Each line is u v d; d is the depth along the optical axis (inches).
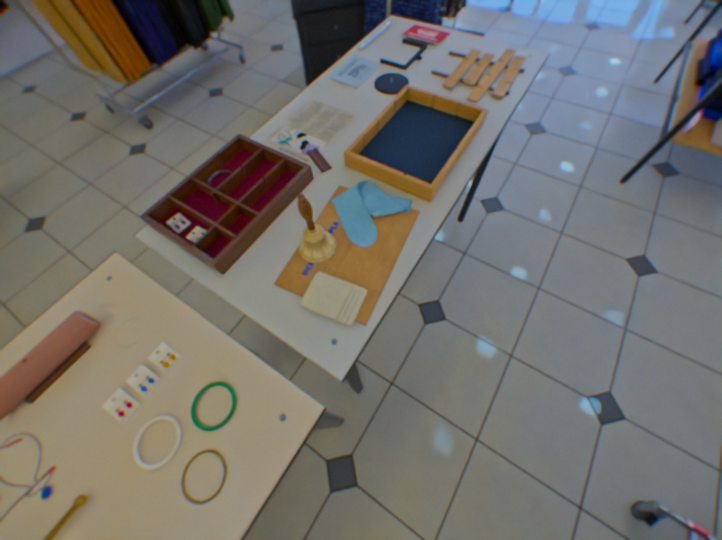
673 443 44.64
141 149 83.78
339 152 30.20
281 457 17.80
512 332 53.82
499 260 60.94
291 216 26.57
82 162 82.47
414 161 28.69
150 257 65.96
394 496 43.39
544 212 66.06
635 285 56.81
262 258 24.61
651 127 77.02
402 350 53.34
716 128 57.92
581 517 41.17
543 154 74.51
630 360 50.50
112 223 71.28
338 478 44.79
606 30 100.38
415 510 42.50
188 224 26.40
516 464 44.45
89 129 89.49
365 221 25.49
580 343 52.26
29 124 92.39
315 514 42.90
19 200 76.69
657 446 44.57
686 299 54.99
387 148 29.76
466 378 50.52
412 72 36.27
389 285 22.82
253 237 25.02
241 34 112.78
